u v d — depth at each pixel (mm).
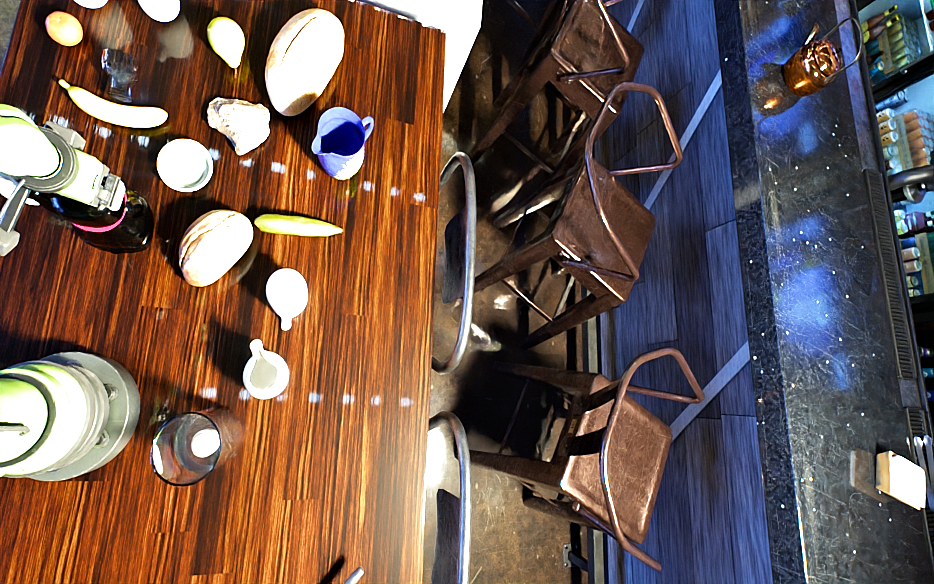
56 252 706
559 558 1864
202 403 738
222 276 784
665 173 1728
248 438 752
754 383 1073
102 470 676
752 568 1254
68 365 608
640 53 1523
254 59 875
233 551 716
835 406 1051
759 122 1149
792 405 1001
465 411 1837
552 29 1618
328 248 858
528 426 1925
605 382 1227
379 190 917
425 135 978
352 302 856
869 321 1158
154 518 688
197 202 792
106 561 659
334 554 766
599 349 2060
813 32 1188
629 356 1845
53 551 640
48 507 647
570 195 1306
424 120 984
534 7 2384
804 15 1321
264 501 744
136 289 735
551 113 2291
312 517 764
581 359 2082
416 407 862
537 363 1996
